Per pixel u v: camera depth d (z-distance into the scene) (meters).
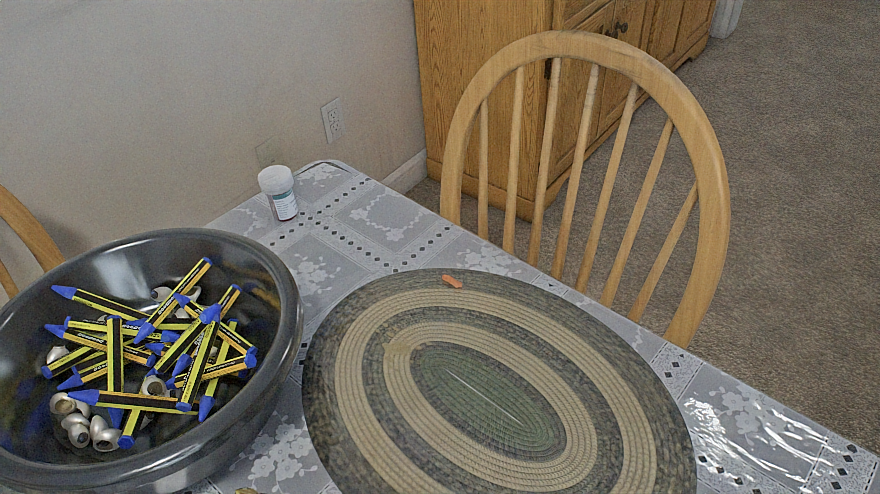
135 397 0.543
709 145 0.713
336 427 0.600
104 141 1.218
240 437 0.551
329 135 1.703
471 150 1.933
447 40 1.735
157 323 0.615
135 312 0.642
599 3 1.666
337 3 1.546
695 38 2.487
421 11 1.734
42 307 0.616
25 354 0.591
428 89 1.897
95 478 0.464
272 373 0.530
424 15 1.735
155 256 0.670
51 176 1.165
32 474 0.468
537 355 0.648
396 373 0.642
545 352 0.650
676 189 2.025
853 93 2.380
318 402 0.622
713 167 0.719
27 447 0.510
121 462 0.472
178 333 0.653
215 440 0.491
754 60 2.608
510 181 0.948
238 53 1.378
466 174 2.008
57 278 0.628
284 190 0.795
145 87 1.240
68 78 1.121
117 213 1.301
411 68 1.877
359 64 1.693
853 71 2.497
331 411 0.613
